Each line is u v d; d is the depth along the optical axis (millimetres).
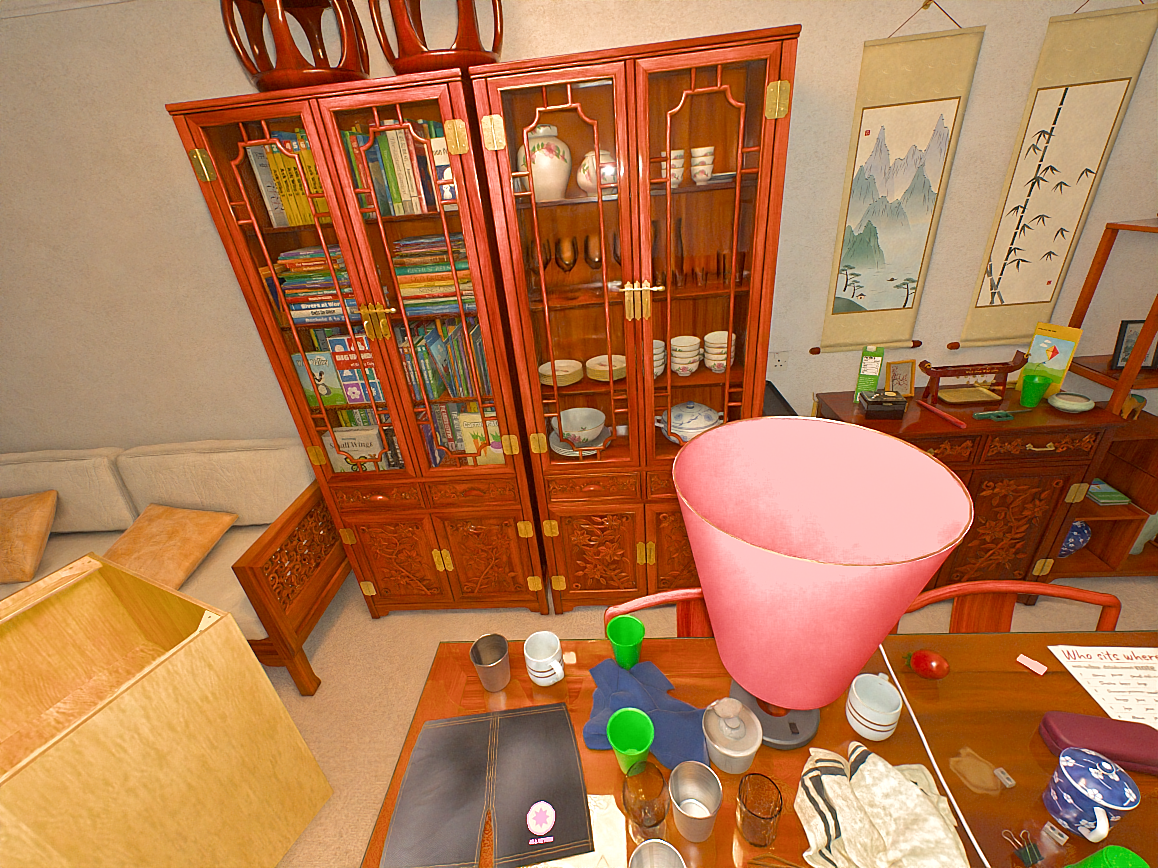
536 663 1038
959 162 1732
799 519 957
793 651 713
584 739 978
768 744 933
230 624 1323
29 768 996
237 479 2256
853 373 2109
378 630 2344
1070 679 1007
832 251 1888
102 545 2390
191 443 2317
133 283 2098
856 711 912
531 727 1009
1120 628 2002
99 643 1670
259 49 1541
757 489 958
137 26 1681
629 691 1042
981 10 1543
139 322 2179
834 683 767
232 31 1375
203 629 1284
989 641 1097
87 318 2184
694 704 1031
